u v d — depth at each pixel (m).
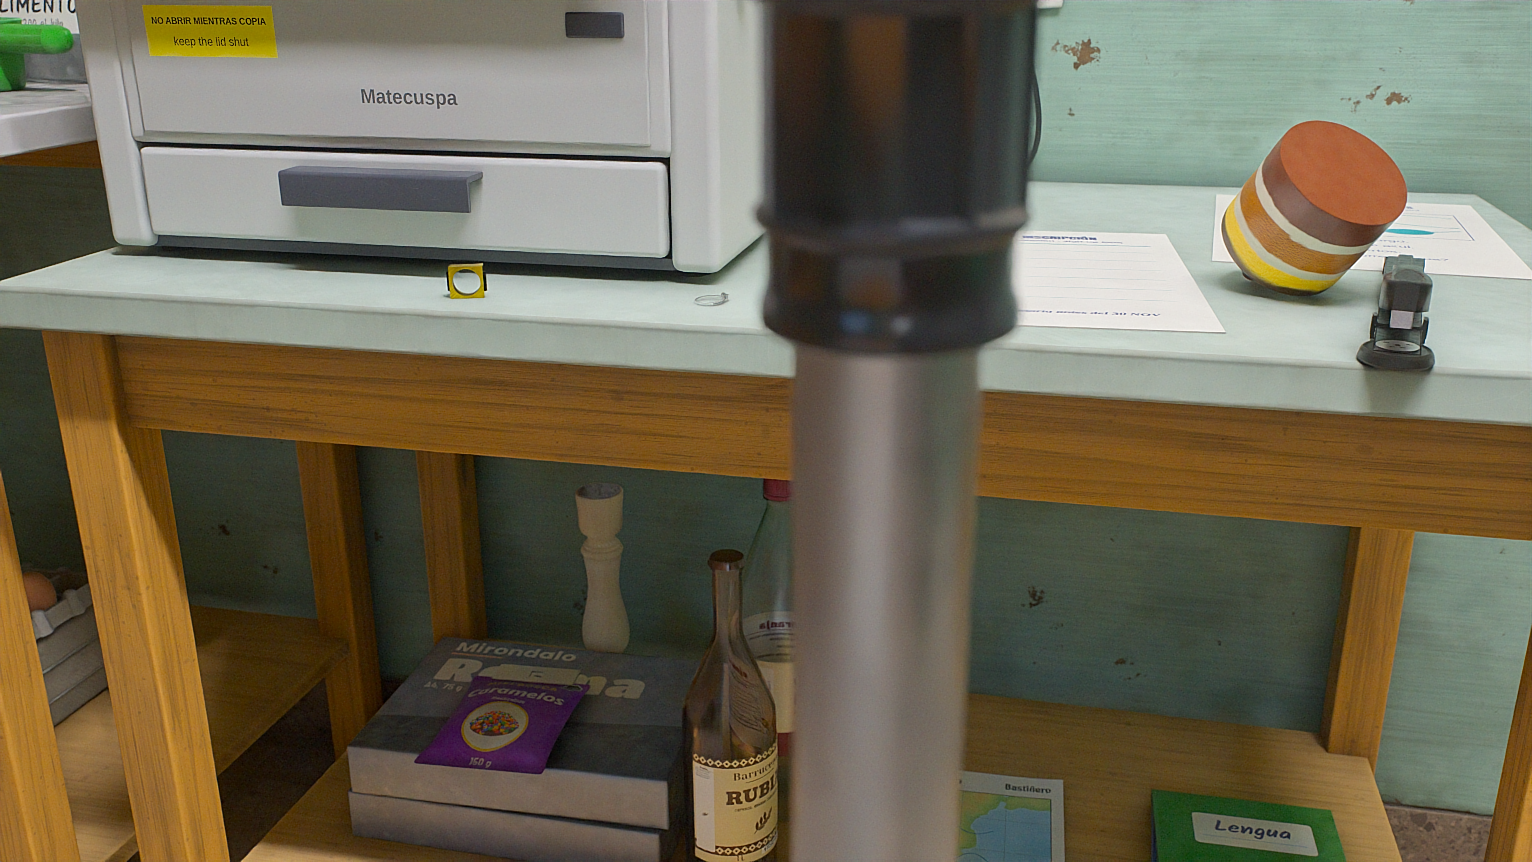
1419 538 1.357
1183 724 1.422
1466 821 1.437
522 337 0.838
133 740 1.052
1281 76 1.249
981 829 1.249
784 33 0.202
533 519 1.590
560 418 0.891
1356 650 1.329
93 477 0.977
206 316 0.886
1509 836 0.830
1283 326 0.801
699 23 0.850
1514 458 0.759
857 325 0.207
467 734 1.175
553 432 0.895
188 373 0.947
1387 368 0.715
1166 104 1.280
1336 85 1.241
